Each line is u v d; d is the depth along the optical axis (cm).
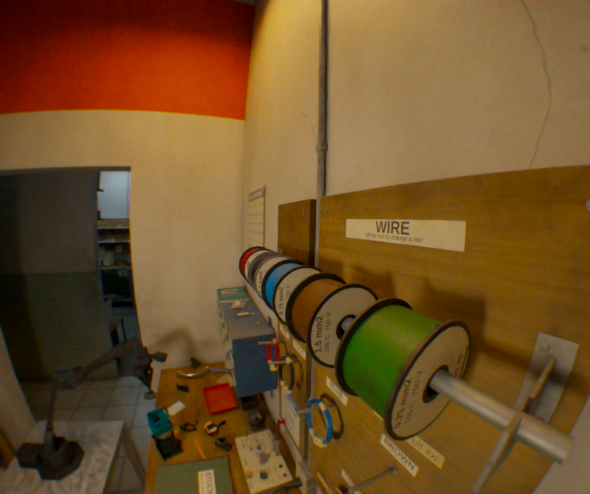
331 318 22.9
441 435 20.2
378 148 32.9
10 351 147.2
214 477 59.2
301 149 57.7
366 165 35.7
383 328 16.0
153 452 65.3
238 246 138.0
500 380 15.7
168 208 117.8
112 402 169.9
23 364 154.5
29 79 69.8
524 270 14.7
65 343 179.6
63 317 178.5
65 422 68.6
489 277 17.5
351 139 38.8
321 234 45.0
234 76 123.5
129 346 75.8
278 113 73.9
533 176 13.6
